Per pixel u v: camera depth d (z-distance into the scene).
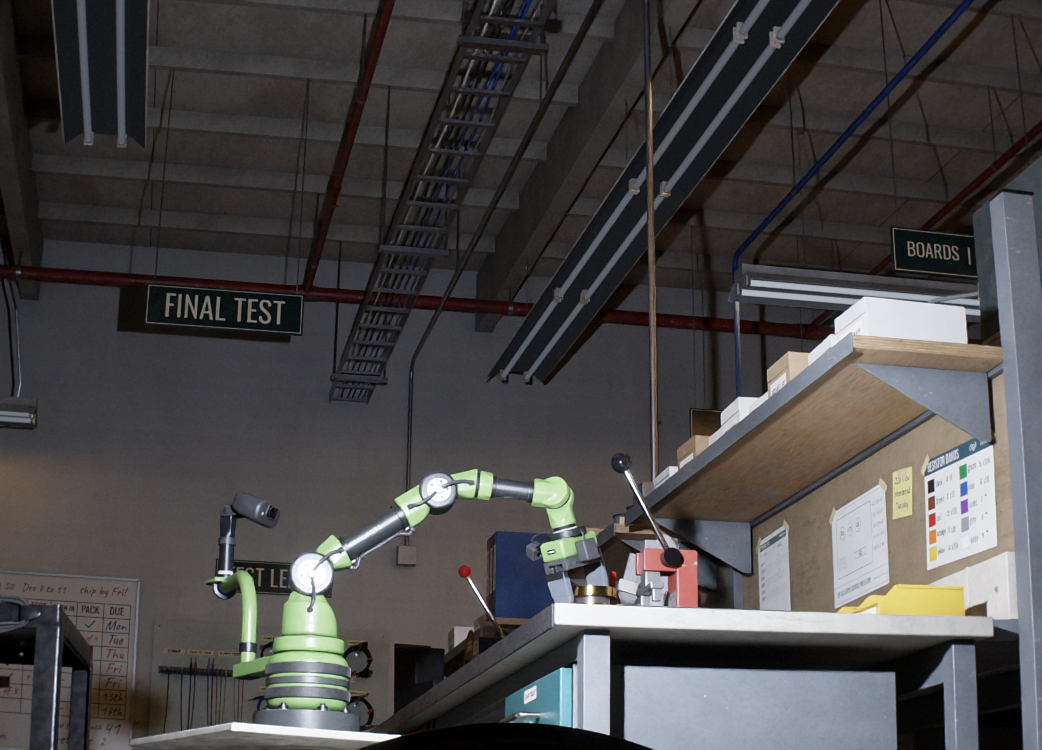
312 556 2.894
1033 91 7.137
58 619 3.647
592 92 7.114
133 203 8.696
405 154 8.112
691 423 8.381
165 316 6.752
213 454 9.035
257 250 9.330
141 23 5.111
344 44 7.055
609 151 8.012
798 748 2.643
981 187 8.362
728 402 9.699
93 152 8.088
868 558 3.388
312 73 7.159
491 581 5.764
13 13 6.686
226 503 8.976
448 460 9.281
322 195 8.363
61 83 5.465
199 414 9.081
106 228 9.025
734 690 2.650
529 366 8.521
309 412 9.204
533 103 7.576
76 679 4.259
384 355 9.377
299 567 2.885
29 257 8.472
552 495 2.991
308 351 9.298
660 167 6.188
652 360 5.083
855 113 7.605
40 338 9.022
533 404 9.466
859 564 3.431
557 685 2.617
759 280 7.243
